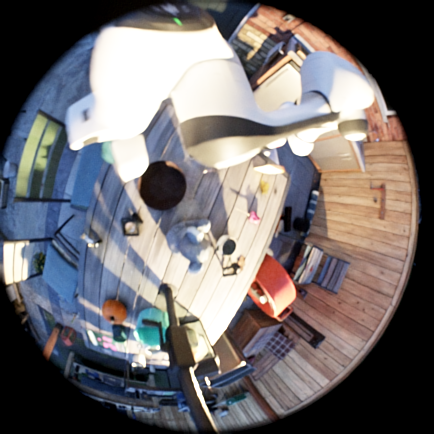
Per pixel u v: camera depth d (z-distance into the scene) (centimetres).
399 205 52.9
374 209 91.9
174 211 55.1
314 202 180.0
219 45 6.2
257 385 110.6
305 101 12.7
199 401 12.0
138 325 45.6
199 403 11.4
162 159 50.6
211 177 57.9
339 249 131.3
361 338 44.7
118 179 46.2
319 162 168.7
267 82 90.1
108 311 42.5
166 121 48.4
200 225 53.4
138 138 20.0
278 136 12.8
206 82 9.3
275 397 70.8
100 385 91.1
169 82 8.0
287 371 97.1
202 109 10.7
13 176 47.1
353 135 18.0
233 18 45.7
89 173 58.7
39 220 77.6
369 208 99.8
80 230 99.4
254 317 159.4
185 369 21.3
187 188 55.3
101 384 96.2
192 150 13.8
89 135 11.5
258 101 121.9
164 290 58.5
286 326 145.5
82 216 99.0
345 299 95.0
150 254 54.1
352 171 131.9
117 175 45.8
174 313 43.2
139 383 112.8
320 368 62.9
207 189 58.0
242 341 146.7
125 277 51.5
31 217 71.5
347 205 135.2
